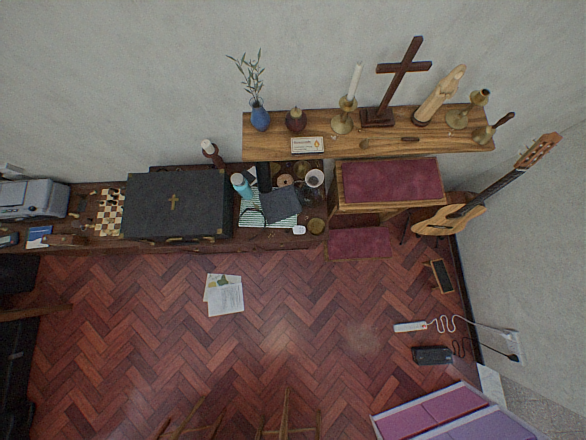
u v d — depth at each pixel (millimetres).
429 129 836
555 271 1159
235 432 1596
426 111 781
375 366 1701
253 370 1691
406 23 571
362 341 1742
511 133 1100
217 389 1660
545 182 1186
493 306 1539
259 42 600
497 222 1478
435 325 1772
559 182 1123
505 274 1439
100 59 624
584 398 1064
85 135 949
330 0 514
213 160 1069
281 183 1178
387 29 583
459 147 818
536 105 906
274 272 1867
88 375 1680
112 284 1839
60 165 1184
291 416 1621
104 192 1366
